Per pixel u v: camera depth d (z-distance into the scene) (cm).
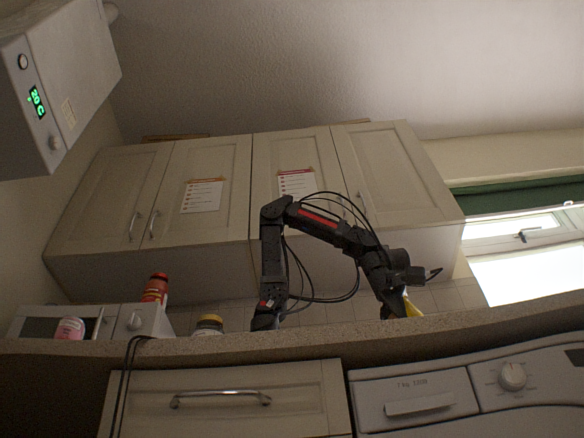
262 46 197.6
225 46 196.8
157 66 201.1
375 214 140.0
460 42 200.1
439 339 71.9
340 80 210.1
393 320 73.2
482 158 214.9
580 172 204.4
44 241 141.0
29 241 131.3
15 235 123.3
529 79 213.0
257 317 82.4
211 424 64.0
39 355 71.8
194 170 171.8
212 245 136.3
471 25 194.8
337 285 151.7
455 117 226.2
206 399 68.2
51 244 141.0
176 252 137.4
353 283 151.4
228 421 64.4
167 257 138.6
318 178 160.4
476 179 203.6
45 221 143.3
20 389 80.7
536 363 67.1
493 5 188.3
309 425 62.9
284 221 111.9
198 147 187.6
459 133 232.7
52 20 106.9
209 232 139.7
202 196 156.2
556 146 218.3
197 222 144.8
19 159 101.7
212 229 140.8
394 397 66.6
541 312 70.1
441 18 192.6
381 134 182.5
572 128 232.4
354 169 162.3
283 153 176.7
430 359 76.3
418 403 62.7
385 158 166.9
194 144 189.3
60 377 77.1
